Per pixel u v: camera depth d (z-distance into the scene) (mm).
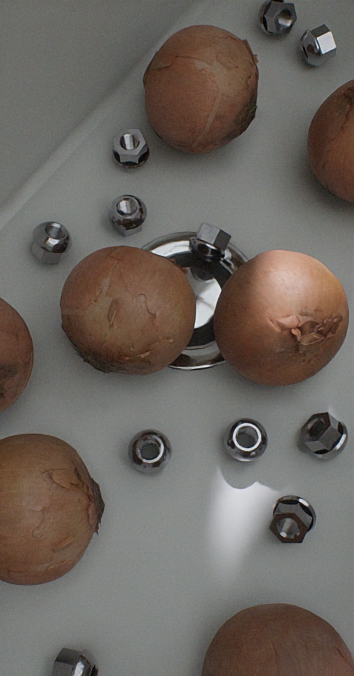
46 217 478
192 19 527
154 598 405
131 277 382
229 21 527
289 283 384
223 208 480
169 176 488
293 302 381
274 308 382
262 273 390
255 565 411
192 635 399
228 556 412
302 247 471
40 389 442
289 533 403
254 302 386
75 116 484
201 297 457
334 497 422
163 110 441
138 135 475
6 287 463
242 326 389
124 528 417
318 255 470
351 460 429
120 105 505
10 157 450
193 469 427
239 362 401
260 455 416
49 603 404
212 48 429
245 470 427
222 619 402
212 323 455
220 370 446
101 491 423
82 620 402
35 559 351
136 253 395
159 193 484
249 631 347
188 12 524
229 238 452
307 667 333
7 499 348
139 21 481
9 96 415
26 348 402
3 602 405
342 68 514
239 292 393
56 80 443
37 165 480
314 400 440
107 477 426
